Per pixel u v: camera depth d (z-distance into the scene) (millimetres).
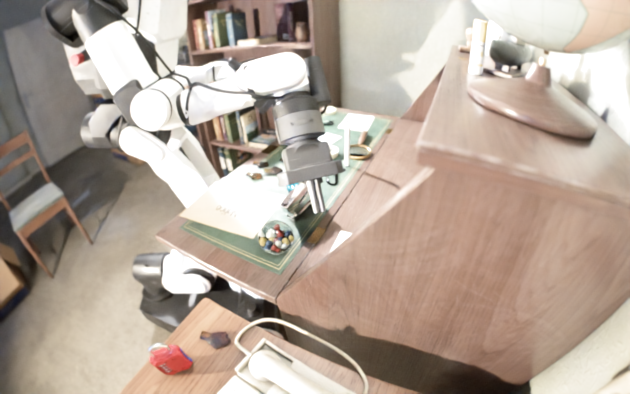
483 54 381
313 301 406
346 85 1499
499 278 225
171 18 545
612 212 132
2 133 2043
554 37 174
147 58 535
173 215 1843
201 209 682
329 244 567
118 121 666
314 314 430
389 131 1011
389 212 247
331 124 1079
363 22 1249
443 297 274
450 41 1106
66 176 2494
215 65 937
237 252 559
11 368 749
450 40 1103
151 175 2331
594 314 181
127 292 1295
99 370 901
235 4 1454
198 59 1541
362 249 291
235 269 523
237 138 1827
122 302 1238
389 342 378
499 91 251
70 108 2856
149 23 471
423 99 1024
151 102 426
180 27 616
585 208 150
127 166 2528
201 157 849
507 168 166
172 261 1050
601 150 180
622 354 134
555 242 177
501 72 400
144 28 468
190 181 791
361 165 817
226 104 485
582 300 184
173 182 787
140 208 1927
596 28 131
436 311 292
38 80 2295
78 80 524
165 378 347
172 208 1910
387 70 1342
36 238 1636
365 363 464
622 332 149
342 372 364
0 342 846
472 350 302
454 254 237
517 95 235
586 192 139
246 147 1729
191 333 420
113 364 942
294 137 480
